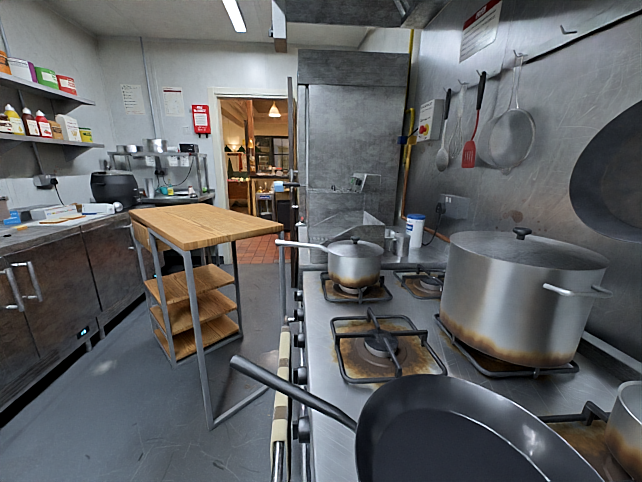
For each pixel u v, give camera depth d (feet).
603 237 1.901
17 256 4.133
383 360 1.786
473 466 1.036
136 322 6.995
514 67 2.503
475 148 3.064
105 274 6.024
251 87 9.337
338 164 5.182
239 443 3.984
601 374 1.699
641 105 1.581
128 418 4.357
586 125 2.005
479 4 3.151
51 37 7.014
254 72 9.210
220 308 6.180
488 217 3.040
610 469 1.154
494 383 1.620
